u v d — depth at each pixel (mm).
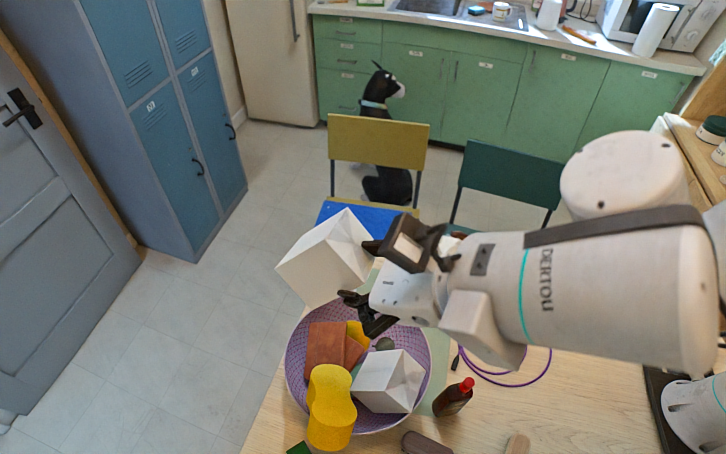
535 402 747
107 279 1680
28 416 1354
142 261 1914
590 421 709
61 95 1272
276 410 750
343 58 2248
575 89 1908
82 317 1555
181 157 1607
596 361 801
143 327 1657
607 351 226
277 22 2161
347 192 2278
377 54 2162
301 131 2725
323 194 2268
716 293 206
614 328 213
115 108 1227
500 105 2141
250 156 2533
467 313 284
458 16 1916
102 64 1090
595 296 222
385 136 1372
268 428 724
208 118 1730
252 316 1714
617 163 272
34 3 990
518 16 1991
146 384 1469
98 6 1018
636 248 214
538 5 2025
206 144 1766
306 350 802
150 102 1344
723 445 599
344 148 1436
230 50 2460
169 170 1548
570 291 236
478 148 1260
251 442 703
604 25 1834
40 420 1344
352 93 2411
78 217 1468
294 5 2051
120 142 1364
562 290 241
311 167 2442
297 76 2406
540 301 254
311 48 2310
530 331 267
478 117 2247
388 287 406
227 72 2498
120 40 1130
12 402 1284
